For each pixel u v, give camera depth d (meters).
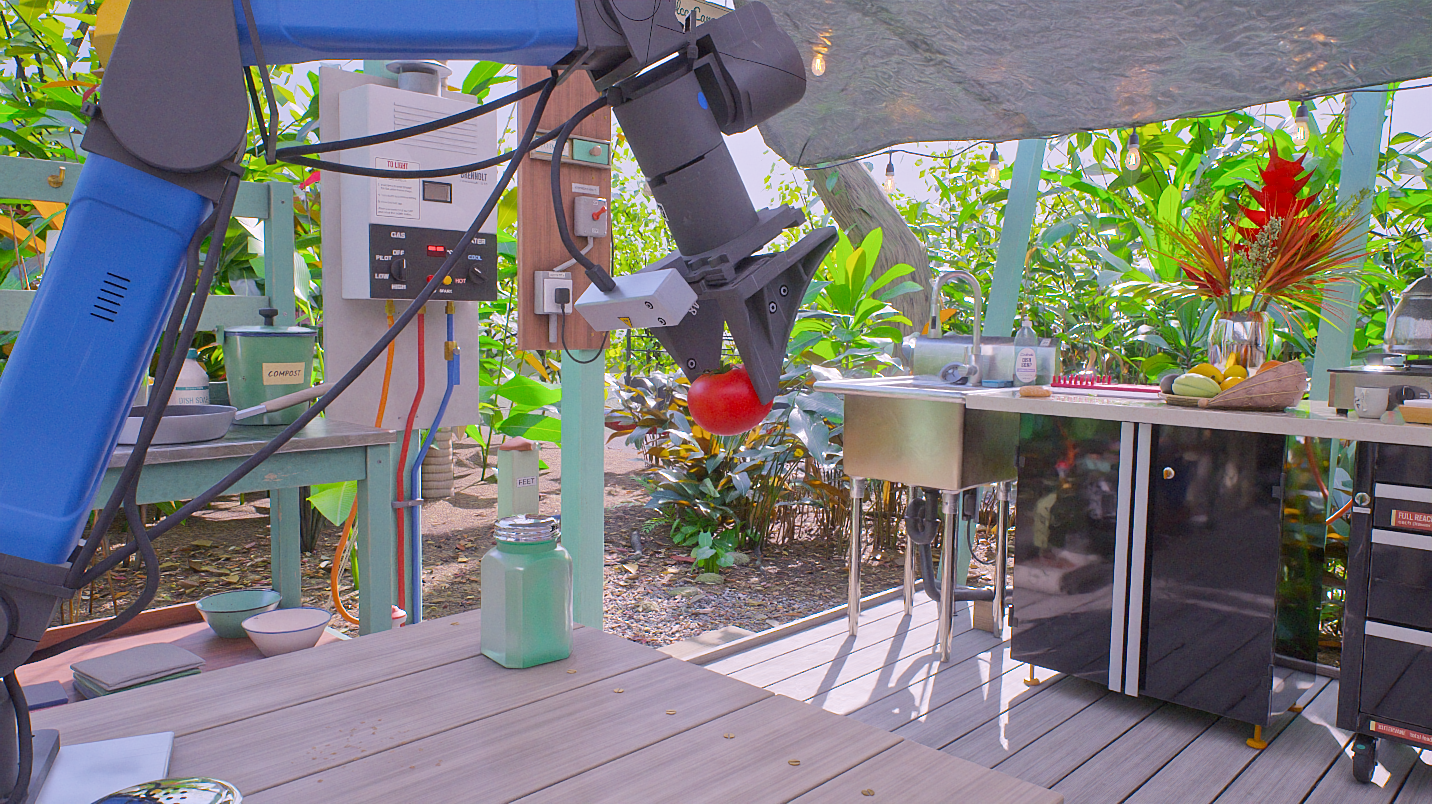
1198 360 4.785
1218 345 2.802
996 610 3.376
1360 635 2.316
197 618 1.970
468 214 2.237
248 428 1.791
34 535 0.478
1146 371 4.933
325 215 2.139
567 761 0.611
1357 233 3.323
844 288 6.463
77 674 1.596
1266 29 2.835
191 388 1.828
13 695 0.501
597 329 0.651
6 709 0.498
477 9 0.555
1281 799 2.267
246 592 1.963
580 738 0.644
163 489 1.535
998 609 3.372
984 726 2.650
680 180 0.622
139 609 0.496
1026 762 2.437
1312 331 5.593
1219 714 2.547
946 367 3.604
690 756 0.620
